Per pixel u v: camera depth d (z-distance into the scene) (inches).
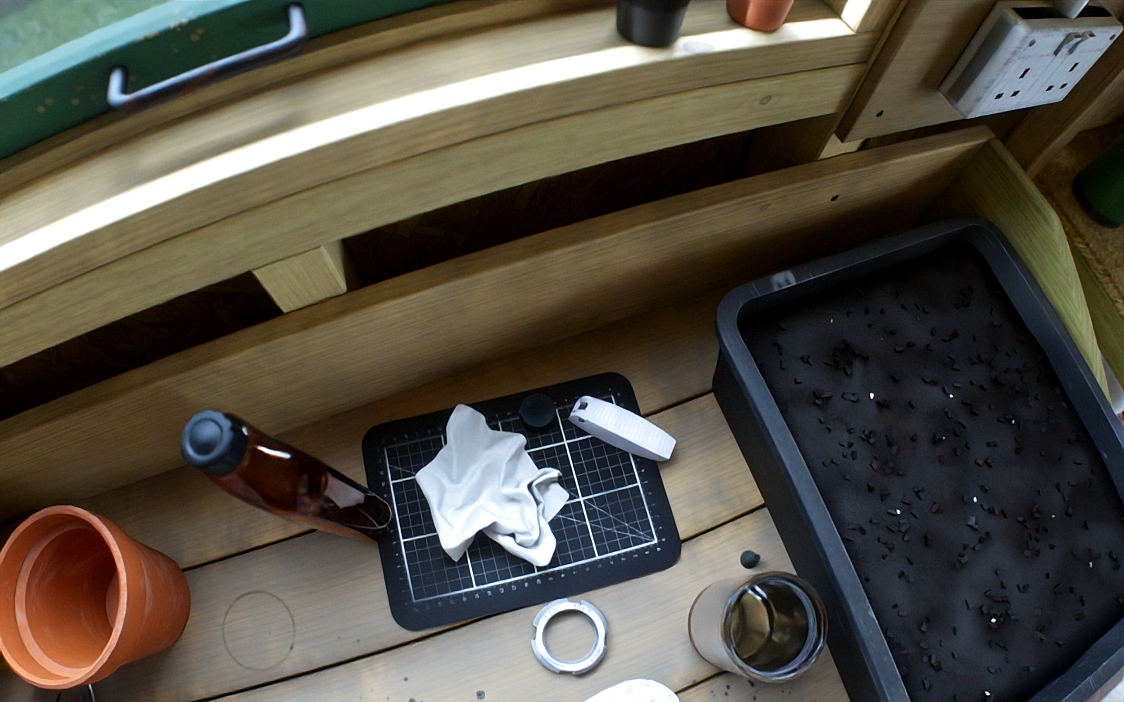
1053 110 17.61
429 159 11.84
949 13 11.69
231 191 10.51
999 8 11.60
